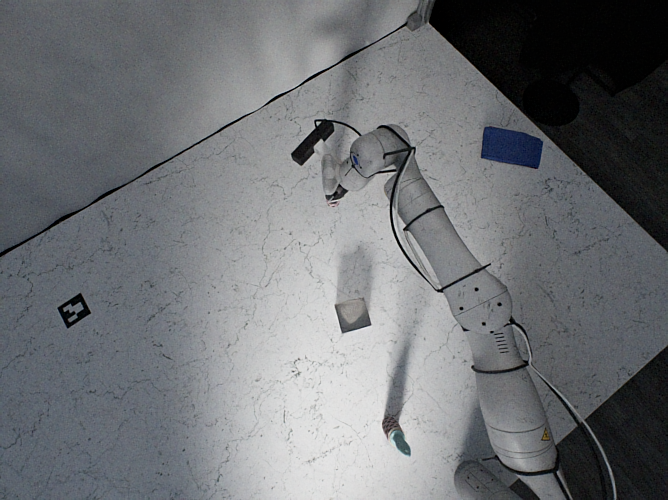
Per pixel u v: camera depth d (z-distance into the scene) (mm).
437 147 1021
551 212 953
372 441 791
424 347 851
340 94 1085
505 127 1038
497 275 902
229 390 829
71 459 791
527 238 931
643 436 1551
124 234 956
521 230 938
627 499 1480
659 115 2057
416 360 842
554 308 874
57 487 775
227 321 879
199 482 773
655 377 1624
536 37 1754
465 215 955
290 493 763
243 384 833
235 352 856
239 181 999
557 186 976
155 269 924
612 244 922
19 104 662
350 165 631
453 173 994
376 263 918
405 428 798
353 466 777
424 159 1010
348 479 769
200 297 899
